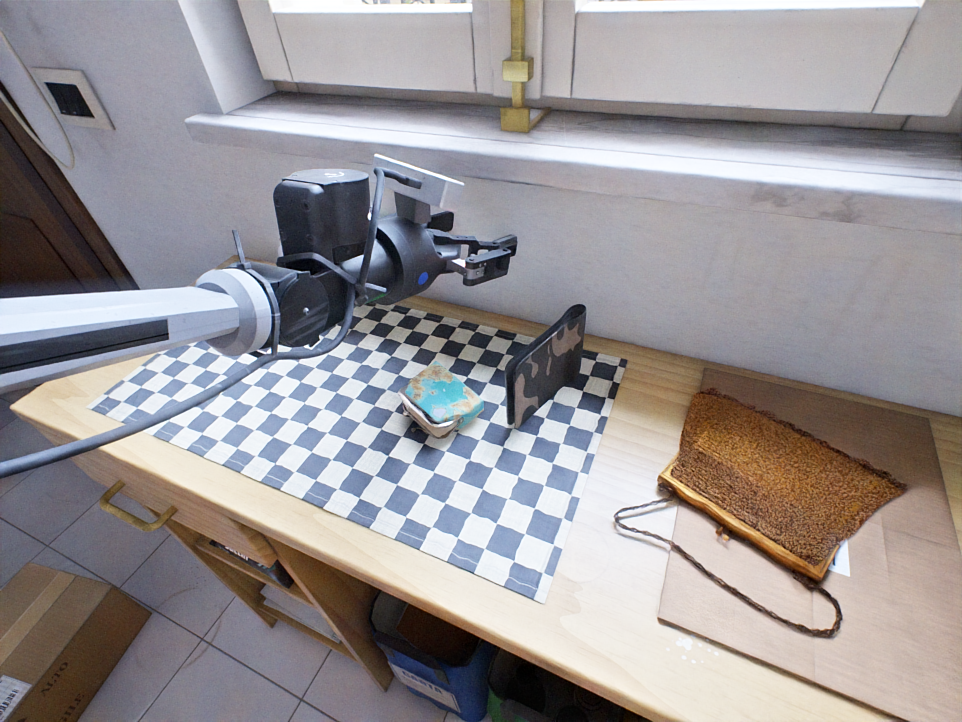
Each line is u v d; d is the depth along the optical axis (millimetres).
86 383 627
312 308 352
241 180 720
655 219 499
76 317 221
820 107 431
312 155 588
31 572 1146
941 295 438
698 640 369
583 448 499
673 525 435
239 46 647
